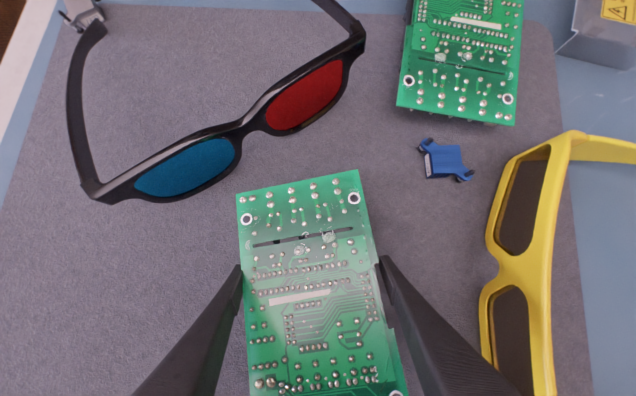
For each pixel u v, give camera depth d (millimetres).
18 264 144
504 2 142
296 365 107
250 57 167
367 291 112
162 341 134
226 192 149
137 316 137
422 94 134
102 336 135
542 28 164
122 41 172
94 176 121
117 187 111
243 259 123
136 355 133
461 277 136
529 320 100
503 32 141
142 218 147
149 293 139
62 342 135
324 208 124
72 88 133
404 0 175
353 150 152
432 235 141
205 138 115
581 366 126
